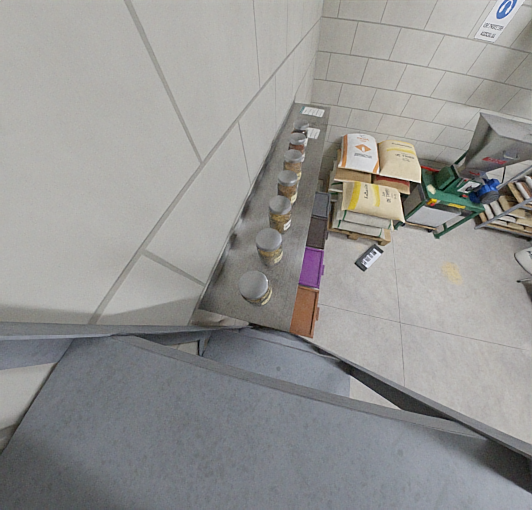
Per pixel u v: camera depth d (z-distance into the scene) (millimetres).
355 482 102
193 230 296
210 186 318
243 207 513
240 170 435
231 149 363
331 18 1225
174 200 237
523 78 1208
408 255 2038
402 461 107
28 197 104
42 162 106
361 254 2027
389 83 1488
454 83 1366
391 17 1147
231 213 440
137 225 189
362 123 1843
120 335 153
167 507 94
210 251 374
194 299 350
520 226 2065
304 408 121
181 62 192
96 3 109
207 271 381
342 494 99
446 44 1186
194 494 98
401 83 1466
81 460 102
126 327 179
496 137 1146
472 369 1472
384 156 1722
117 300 184
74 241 135
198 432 113
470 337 1604
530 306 1760
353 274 1901
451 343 1577
